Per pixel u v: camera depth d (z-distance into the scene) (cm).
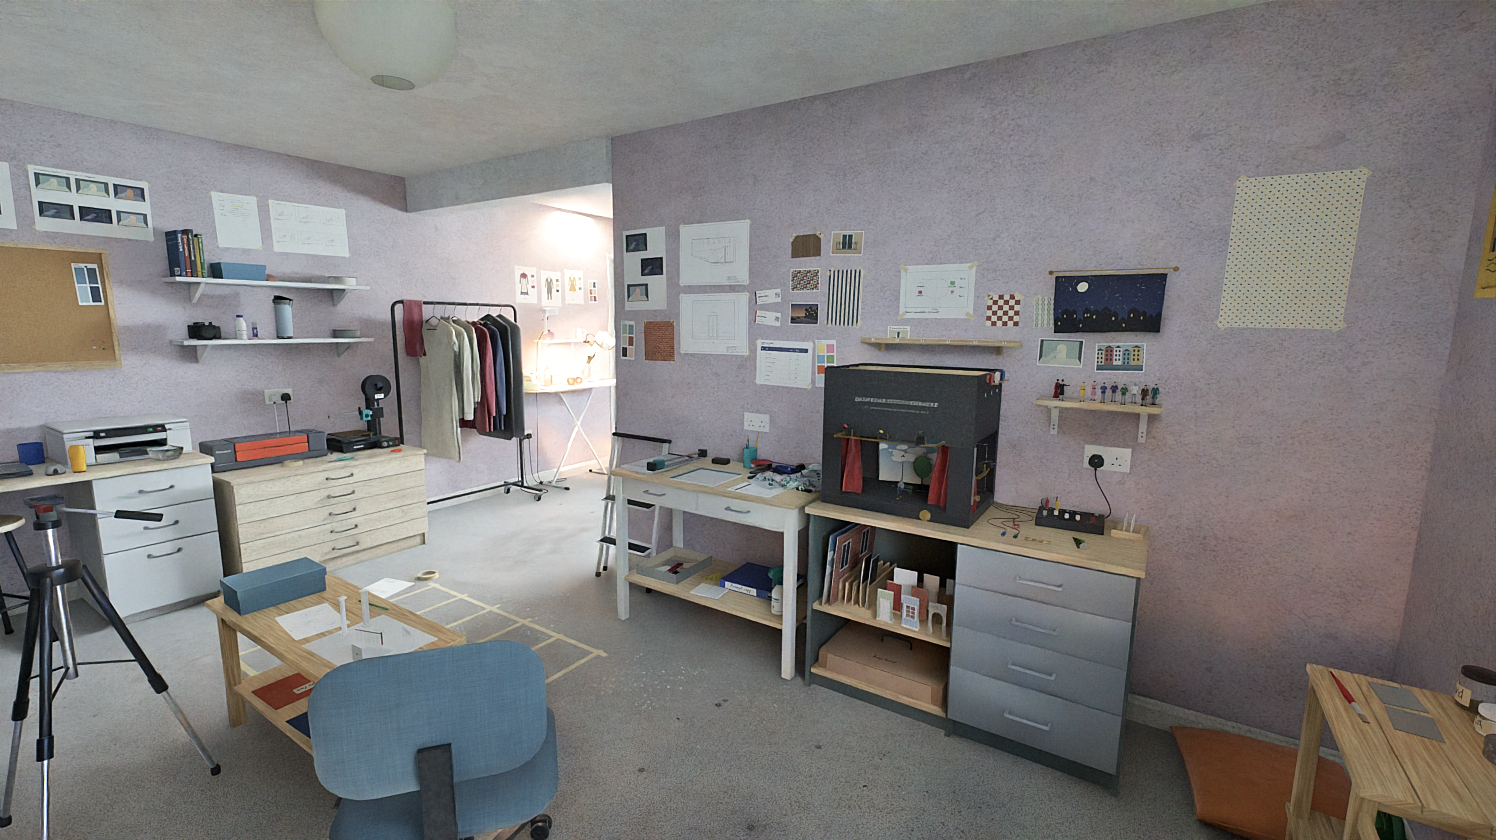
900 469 257.6
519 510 478.9
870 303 269.5
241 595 206.0
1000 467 248.2
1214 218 202.9
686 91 269.5
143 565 295.8
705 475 284.2
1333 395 192.3
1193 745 202.7
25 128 294.0
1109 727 190.9
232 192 360.3
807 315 286.2
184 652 271.5
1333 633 198.9
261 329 377.7
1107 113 215.3
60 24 213.8
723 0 192.9
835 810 187.5
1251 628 210.3
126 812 183.7
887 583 240.6
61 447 287.3
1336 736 121.6
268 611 210.3
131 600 293.3
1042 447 239.0
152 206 332.7
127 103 292.7
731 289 307.3
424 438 458.9
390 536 382.8
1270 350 199.2
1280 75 190.4
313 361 402.4
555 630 294.3
